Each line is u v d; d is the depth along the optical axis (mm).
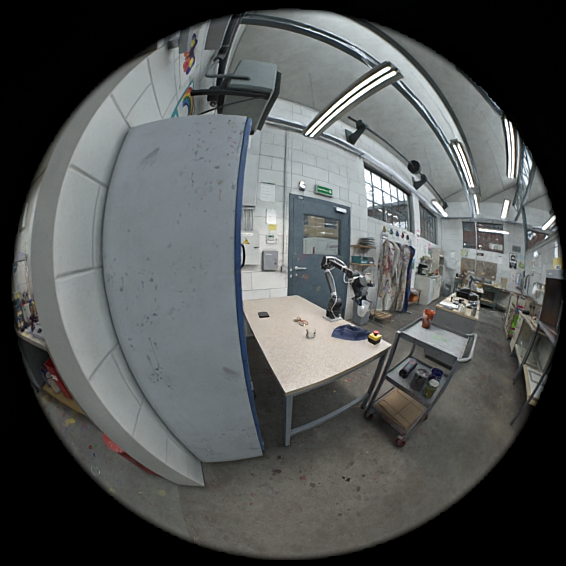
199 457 478
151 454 186
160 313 354
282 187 2048
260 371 1612
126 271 292
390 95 1105
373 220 2841
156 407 367
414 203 3503
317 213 2321
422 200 3743
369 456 562
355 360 792
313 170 2163
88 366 133
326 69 868
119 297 290
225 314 431
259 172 1876
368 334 1058
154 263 328
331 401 1180
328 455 646
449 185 3348
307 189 2194
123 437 142
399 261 2977
